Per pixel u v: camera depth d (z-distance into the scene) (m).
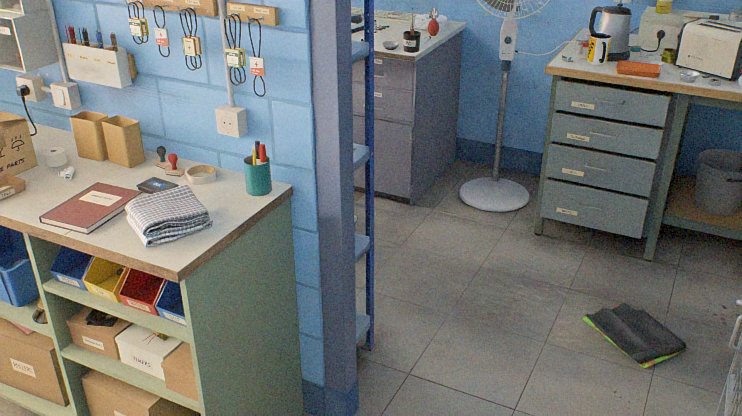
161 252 1.727
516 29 3.394
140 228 1.723
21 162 2.100
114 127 2.092
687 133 3.617
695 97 2.897
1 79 2.435
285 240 2.095
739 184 3.227
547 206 3.382
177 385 1.954
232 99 1.986
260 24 1.857
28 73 2.358
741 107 2.835
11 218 1.872
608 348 2.765
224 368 1.948
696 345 2.781
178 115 2.131
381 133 3.637
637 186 3.140
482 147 4.175
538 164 4.062
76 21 2.153
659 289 3.109
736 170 3.394
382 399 2.523
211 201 1.954
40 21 2.155
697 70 2.983
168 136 2.189
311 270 2.163
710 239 3.475
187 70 2.038
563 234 3.515
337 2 1.744
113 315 1.913
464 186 3.909
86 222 1.812
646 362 2.669
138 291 1.962
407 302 3.025
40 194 1.989
